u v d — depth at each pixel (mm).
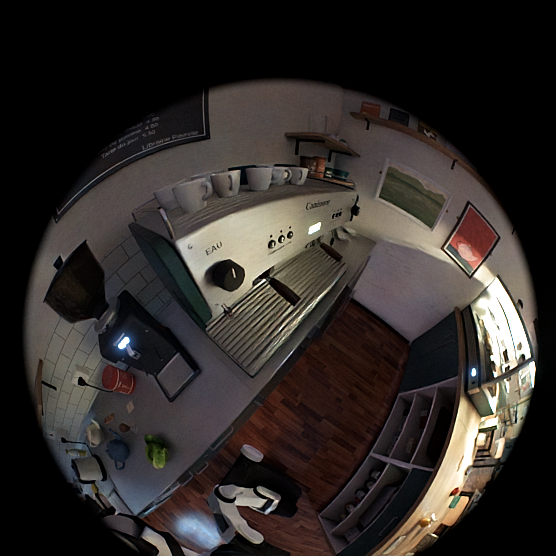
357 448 1104
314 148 494
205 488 866
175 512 611
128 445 346
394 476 644
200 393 506
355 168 657
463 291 680
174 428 432
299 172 255
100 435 288
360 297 1747
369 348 1593
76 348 232
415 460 535
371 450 1004
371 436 1150
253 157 387
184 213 177
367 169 605
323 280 682
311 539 570
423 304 1147
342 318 1767
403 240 903
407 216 707
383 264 1229
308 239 358
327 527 521
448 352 773
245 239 207
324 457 1082
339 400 1334
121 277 342
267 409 1290
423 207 543
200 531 528
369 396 1344
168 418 446
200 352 581
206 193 164
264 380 543
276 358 583
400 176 473
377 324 1752
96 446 246
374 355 1554
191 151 204
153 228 164
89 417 310
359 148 462
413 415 908
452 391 646
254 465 909
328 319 1225
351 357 1540
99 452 252
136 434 384
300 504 842
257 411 1277
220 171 216
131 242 303
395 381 1408
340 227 1187
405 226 796
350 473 983
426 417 812
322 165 532
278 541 566
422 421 838
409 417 905
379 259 1223
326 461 1062
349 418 1250
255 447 1122
